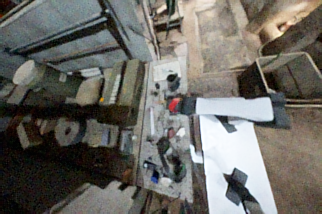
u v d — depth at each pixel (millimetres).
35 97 870
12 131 1106
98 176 644
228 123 446
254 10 1527
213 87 1421
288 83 1024
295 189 878
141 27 584
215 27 1791
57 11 511
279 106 212
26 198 446
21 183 538
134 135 645
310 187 857
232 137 531
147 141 611
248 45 1481
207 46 1701
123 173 558
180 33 2026
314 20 871
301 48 983
